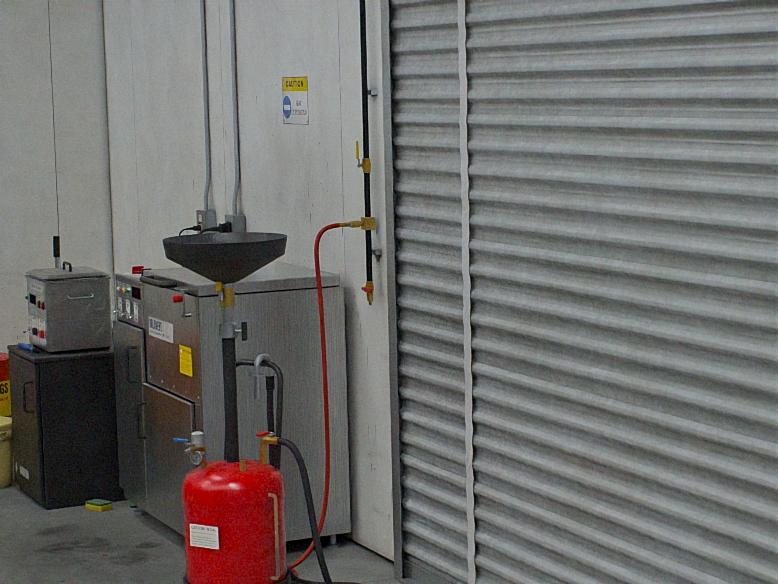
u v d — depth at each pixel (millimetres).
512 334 5447
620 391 4939
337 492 6651
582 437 5137
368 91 6304
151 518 7232
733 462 4495
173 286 6541
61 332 7428
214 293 6375
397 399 6151
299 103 6924
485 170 5512
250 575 5707
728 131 4396
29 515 7332
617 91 4827
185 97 8095
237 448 5800
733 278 4434
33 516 7313
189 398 6517
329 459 6402
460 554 5843
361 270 6523
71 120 9104
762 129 4271
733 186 4397
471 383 5690
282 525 5797
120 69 8928
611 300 4930
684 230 4616
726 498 4509
